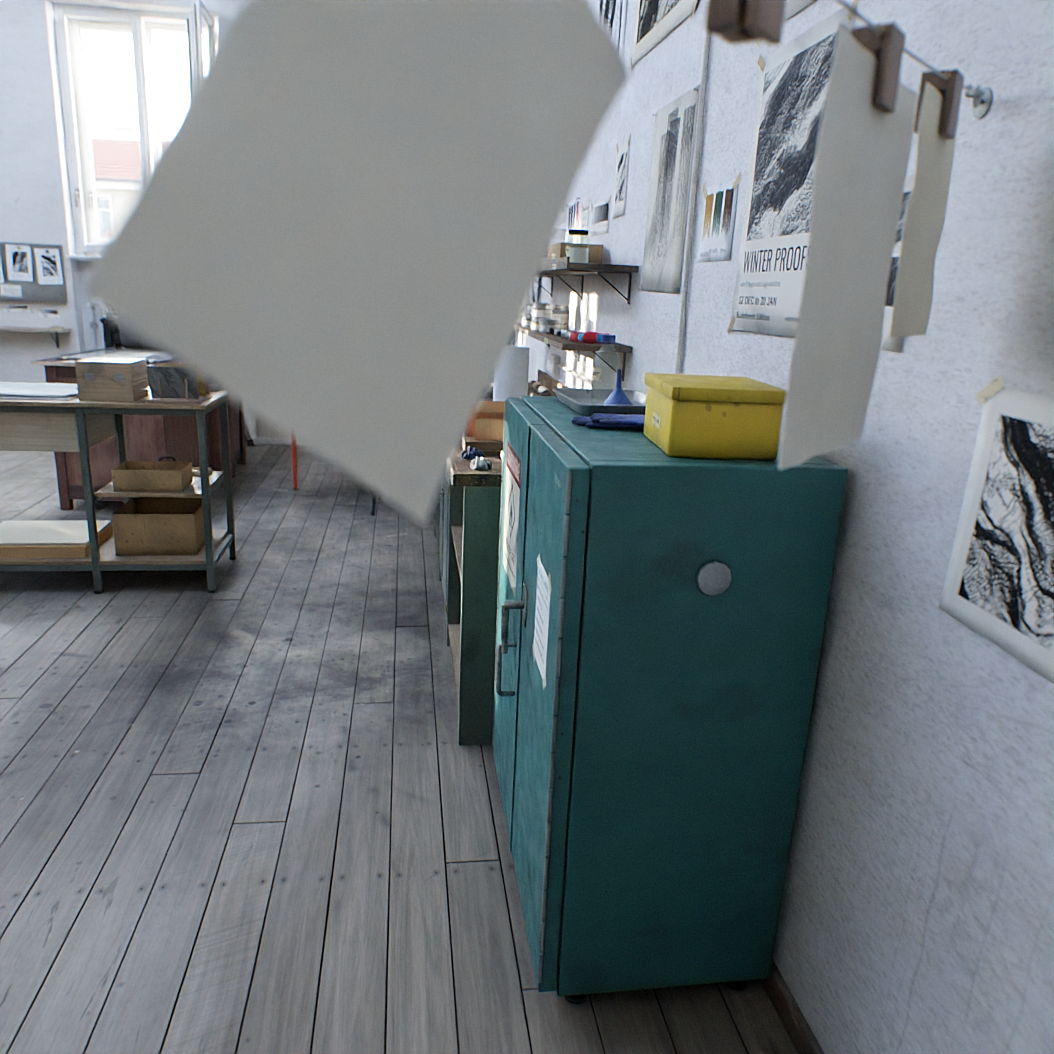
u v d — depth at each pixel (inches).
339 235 12.90
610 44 17.38
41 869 80.01
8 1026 63.17
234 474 241.09
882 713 54.19
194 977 68.50
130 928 73.34
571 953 64.82
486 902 78.50
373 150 13.08
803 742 62.32
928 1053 49.15
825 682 61.57
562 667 57.82
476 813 91.79
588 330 141.50
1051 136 39.99
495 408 109.20
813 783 63.30
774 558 57.68
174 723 107.38
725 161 81.05
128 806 90.19
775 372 70.05
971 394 45.73
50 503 205.59
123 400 141.49
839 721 59.56
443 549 143.12
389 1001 67.12
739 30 22.89
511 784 80.68
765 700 60.81
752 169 74.52
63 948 70.78
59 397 141.01
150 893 77.82
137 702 112.14
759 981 70.73
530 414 76.13
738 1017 67.07
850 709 58.09
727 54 80.54
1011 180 42.67
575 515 54.83
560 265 113.76
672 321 97.08
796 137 66.08
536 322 143.22
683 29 93.34
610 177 126.56
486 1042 63.82
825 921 61.36
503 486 89.38
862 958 56.36
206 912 75.62
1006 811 42.92
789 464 31.56
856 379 36.28
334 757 101.35
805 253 64.43
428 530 197.17
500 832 88.76
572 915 63.80
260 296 12.03
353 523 200.11
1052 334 39.96
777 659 59.98
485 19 14.40
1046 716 40.27
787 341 67.86
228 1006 65.91
